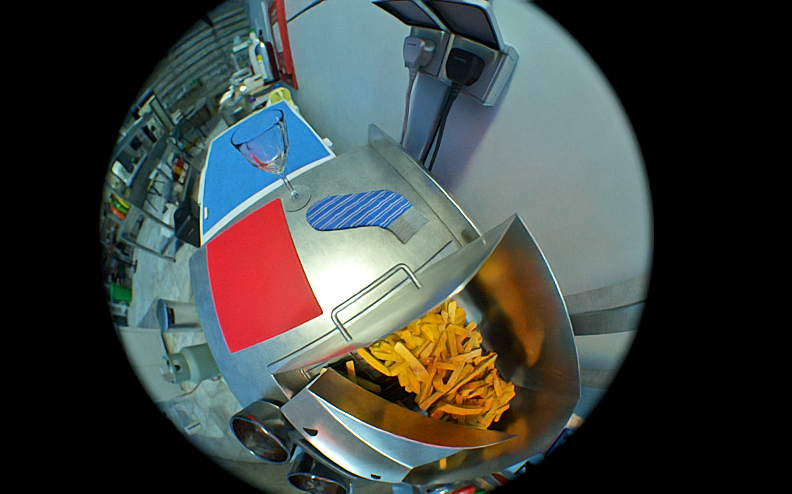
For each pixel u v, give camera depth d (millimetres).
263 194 340
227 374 144
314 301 226
